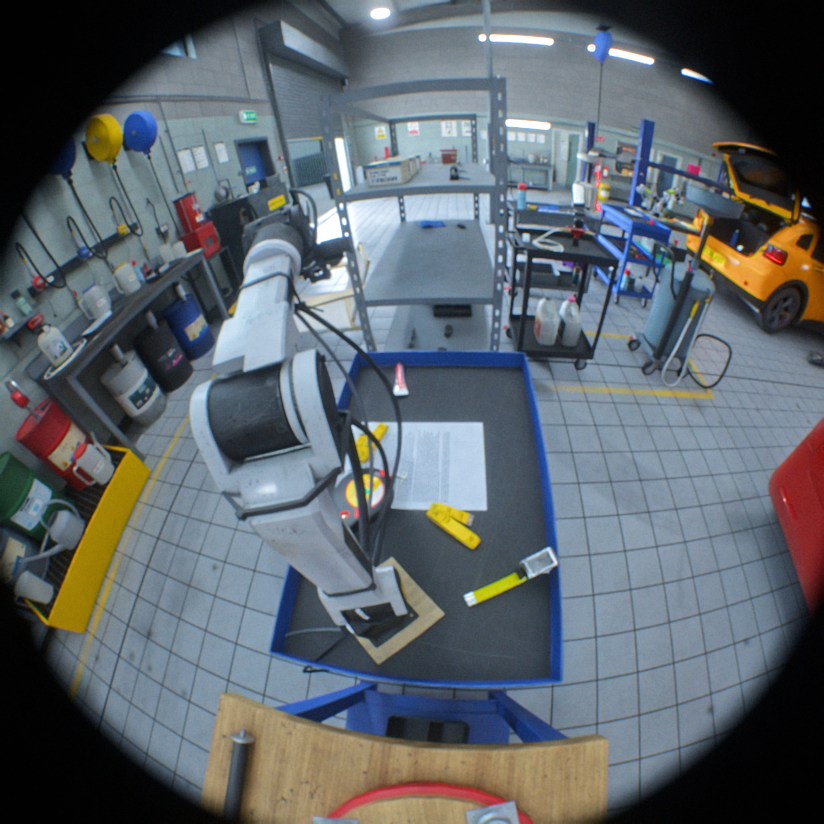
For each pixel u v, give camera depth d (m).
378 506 0.558
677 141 5.200
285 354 0.182
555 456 1.607
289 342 0.197
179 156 2.027
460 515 0.556
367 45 4.707
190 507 1.559
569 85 4.980
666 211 2.712
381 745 0.279
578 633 1.004
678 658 0.803
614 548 1.224
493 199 4.238
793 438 1.360
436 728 0.700
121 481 1.474
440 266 1.200
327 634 0.433
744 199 2.084
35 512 0.941
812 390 1.631
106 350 1.814
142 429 2.055
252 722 0.291
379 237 4.389
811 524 0.612
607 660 0.895
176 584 1.233
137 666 0.892
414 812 0.185
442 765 0.254
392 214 5.506
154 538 1.412
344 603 0.310
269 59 2.580
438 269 1.179
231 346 0.185
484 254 1.273
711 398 1.739
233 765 0.223
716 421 1.598
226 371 0.186
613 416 1.739
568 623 1.043
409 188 0.742
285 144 3.793
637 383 1.907
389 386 0.359
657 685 0.756
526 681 0.349
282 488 0.186
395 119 1.274
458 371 0.825
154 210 1.930
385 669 0.391
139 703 0.764
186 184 2.228
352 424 0.259
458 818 0.176
